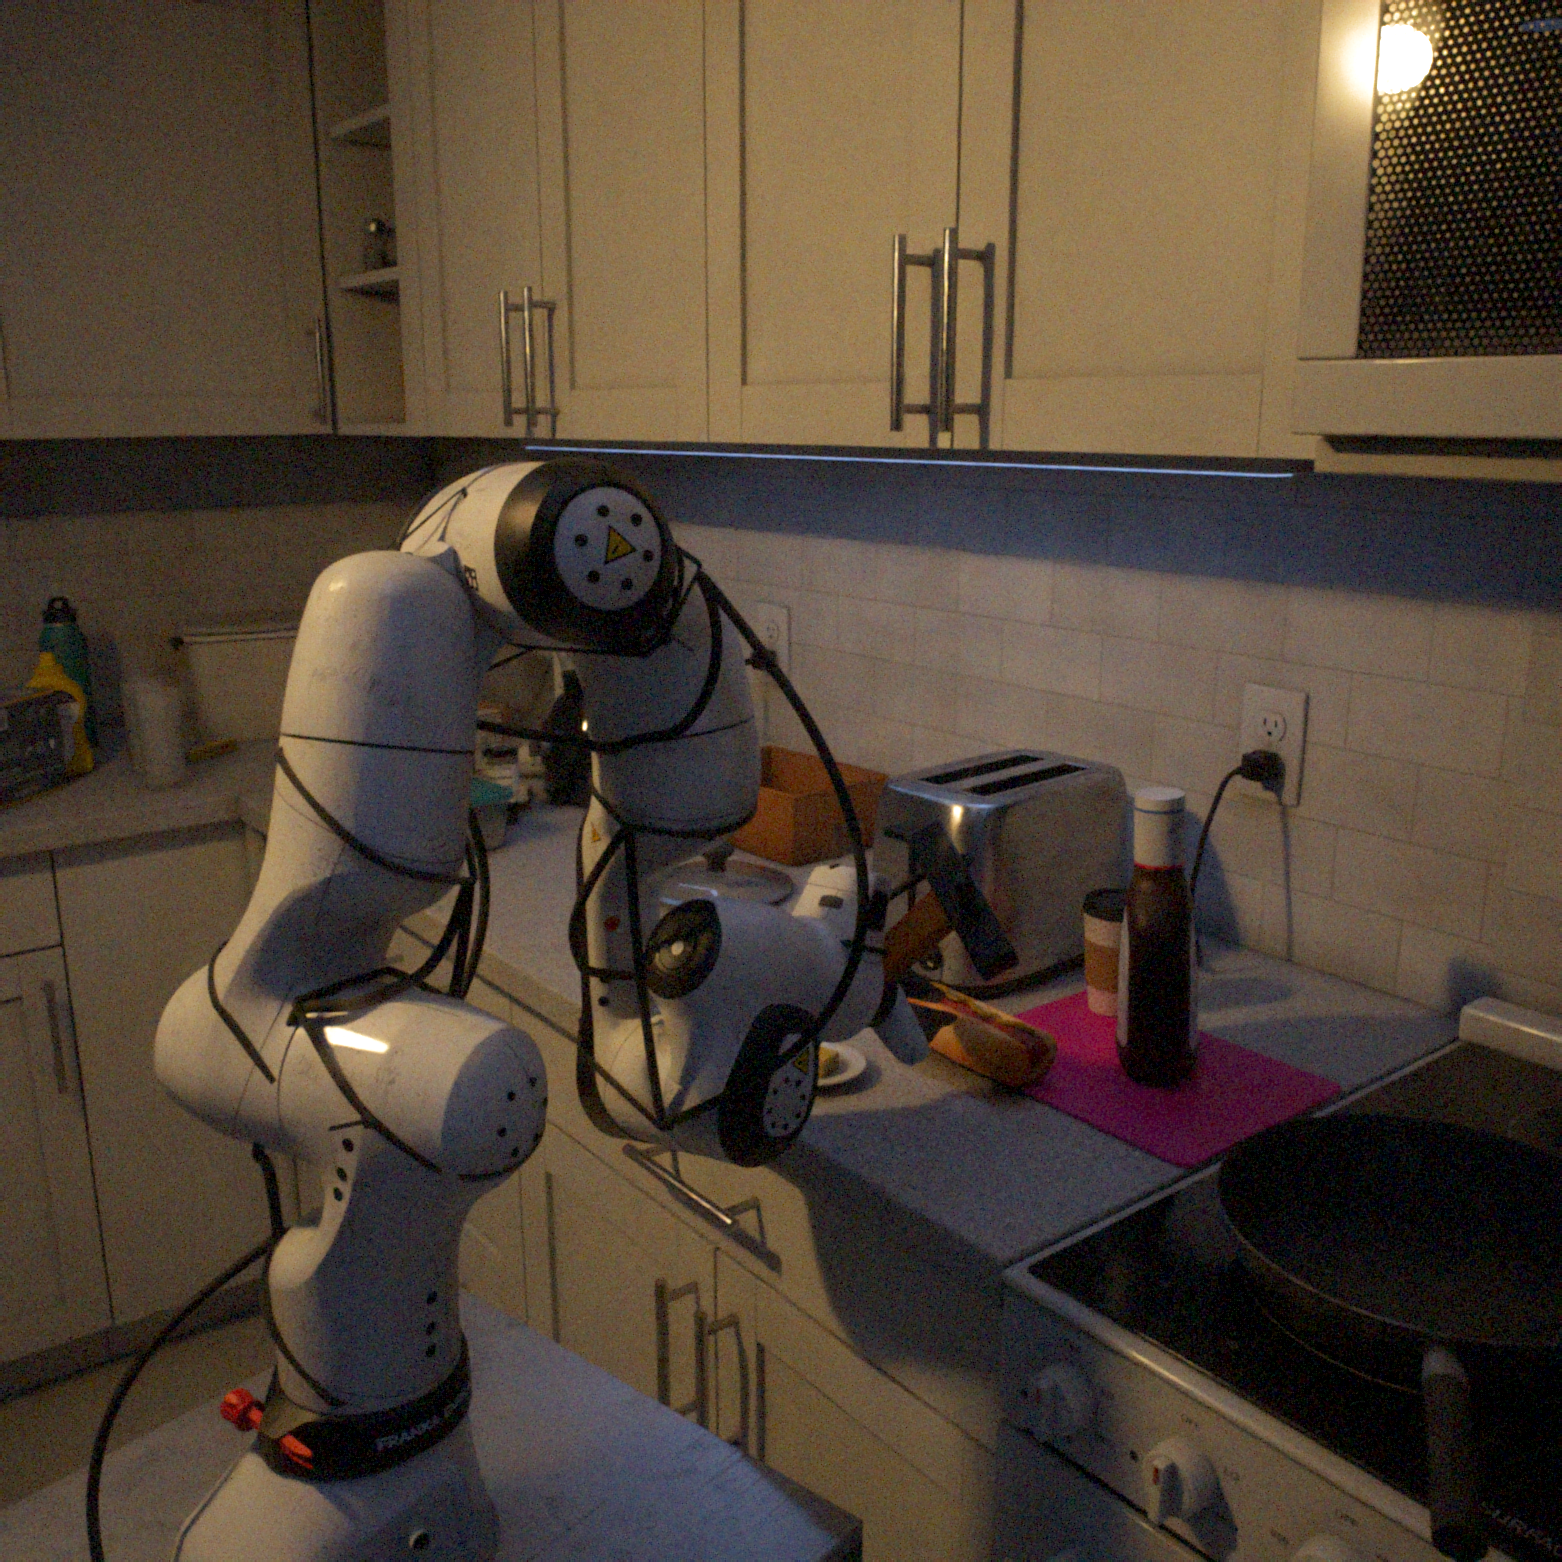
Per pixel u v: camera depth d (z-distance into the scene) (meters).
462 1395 0.892
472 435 2.044
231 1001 0.825
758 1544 0.937
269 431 2.373
